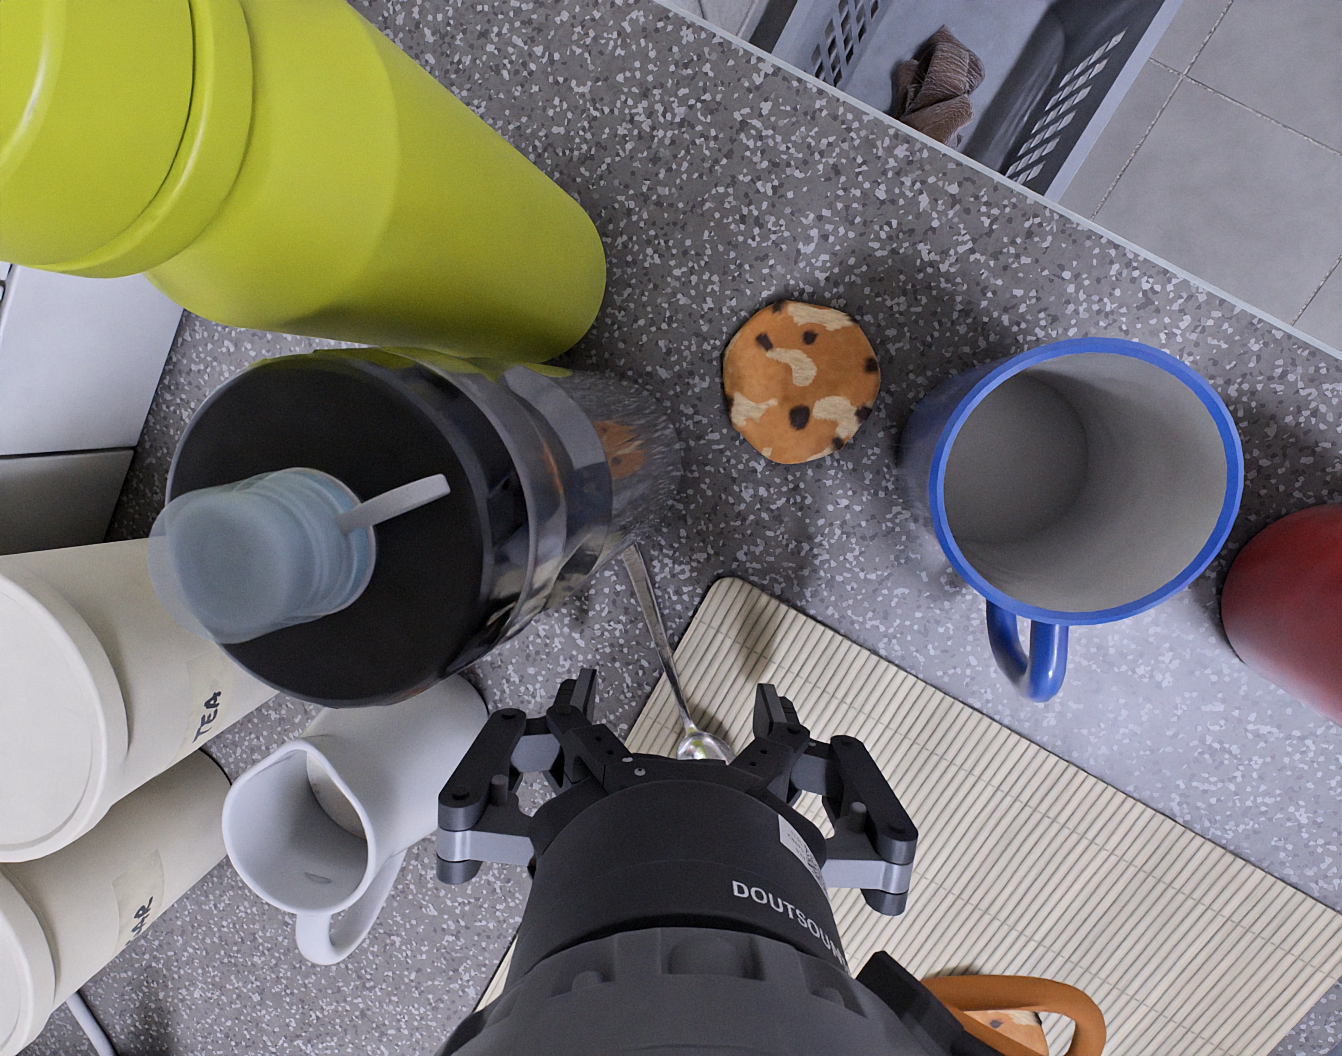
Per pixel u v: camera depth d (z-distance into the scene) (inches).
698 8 30.06
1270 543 10.19
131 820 12.77
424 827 11.18
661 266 11.64
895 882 7.79
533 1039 3.68
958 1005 4.71
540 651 13.16
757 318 11.29
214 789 14.46
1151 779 11.60
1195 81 39.92
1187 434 7.90
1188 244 41.20
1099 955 12.12
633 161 11.45
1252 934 11.61
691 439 12.02
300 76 4.99
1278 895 11.44
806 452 11.39
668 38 11.06
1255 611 9.97
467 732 12.02
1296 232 40.18
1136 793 11.68
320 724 10.95
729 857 5.67
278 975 15.54
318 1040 15.64
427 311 7.13
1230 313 10.33
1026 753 11.78
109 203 3.98
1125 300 10.54
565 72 11.41
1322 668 8.66
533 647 13.17
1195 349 10.48
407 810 10.61
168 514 5.22
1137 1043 12.25
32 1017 10.67
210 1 4.05
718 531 12.20
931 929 12.58
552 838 7.28
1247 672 11.08
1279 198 40.06
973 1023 4.62
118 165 3.85
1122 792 11.66
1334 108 38.94
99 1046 16.55
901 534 11.66
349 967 15.16
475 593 4.90
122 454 13.64
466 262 7.05
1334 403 10.29
